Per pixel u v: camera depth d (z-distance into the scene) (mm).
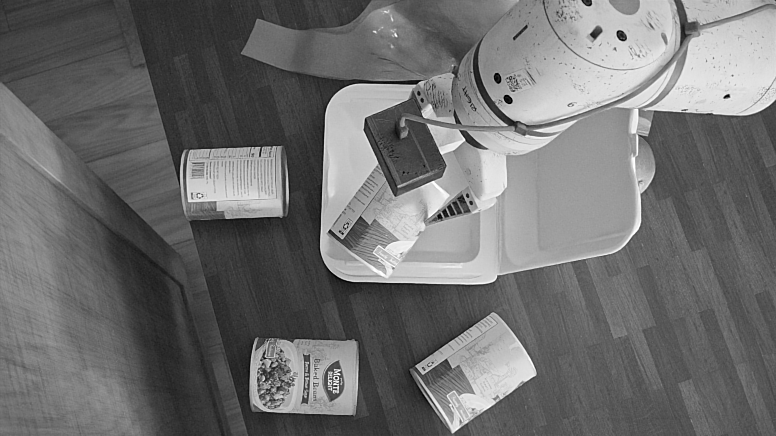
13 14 1977
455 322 1122
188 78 1185
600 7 745
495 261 1095
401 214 1016
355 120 1154
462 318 1123
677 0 798
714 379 1107
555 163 1096
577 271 1133
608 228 1022
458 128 826
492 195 938
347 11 1201
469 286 1131
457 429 1098
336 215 1129
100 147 1919
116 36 1965
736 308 1123
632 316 1122
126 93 1941
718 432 1095
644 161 1089
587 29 736
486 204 948
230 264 1138
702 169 1156
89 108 1935
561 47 755
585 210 1051
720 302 1124
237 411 1814
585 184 1056
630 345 1115
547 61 770
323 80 1183
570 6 738
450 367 1042
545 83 785
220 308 1128
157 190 1900
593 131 1058
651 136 1165
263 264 1138
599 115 1054
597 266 1134
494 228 1102
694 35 788
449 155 1159
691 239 1140
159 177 1905
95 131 1925
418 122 885
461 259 1107
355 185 1153
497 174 929
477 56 841
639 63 753
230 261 1139
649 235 1141
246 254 1140
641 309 1124
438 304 1127
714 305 1124
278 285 1133
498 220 1104
